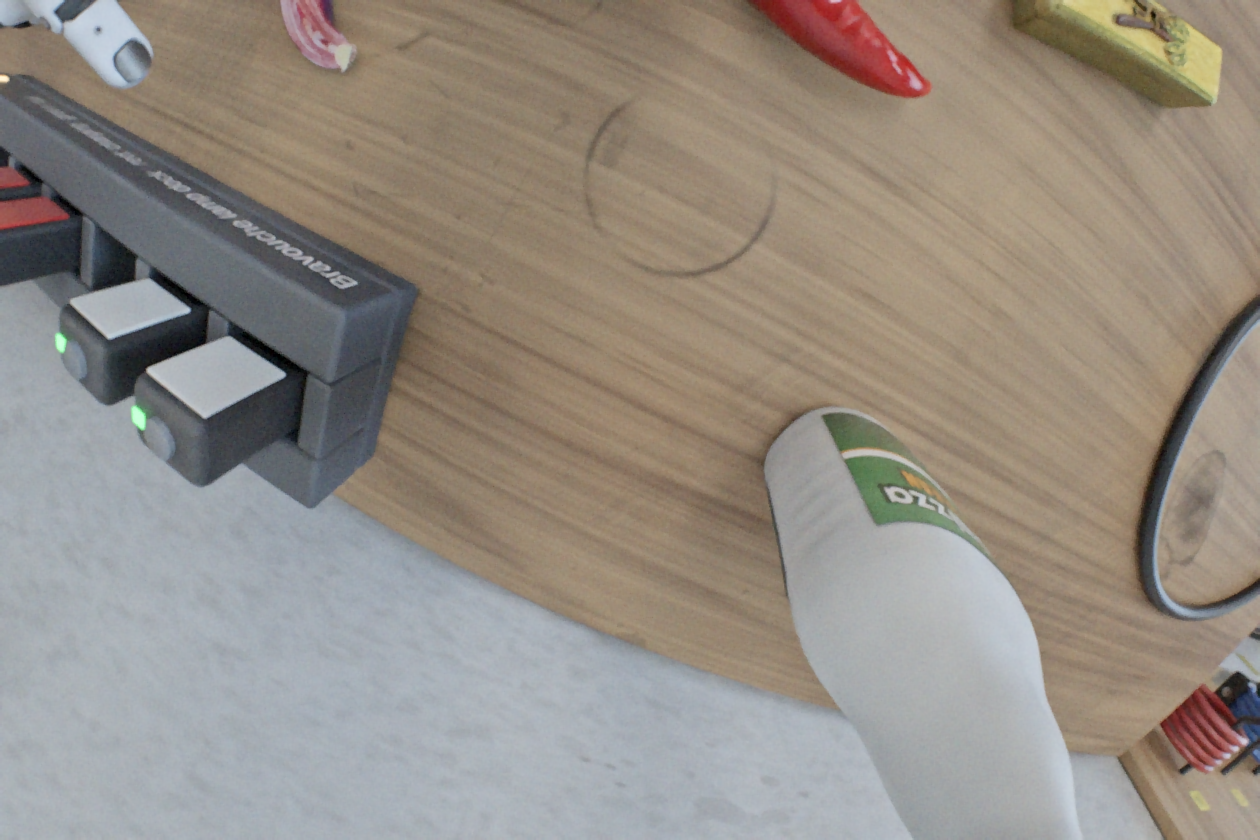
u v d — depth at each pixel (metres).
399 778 0.133
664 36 0.140
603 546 0.203
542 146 0.155
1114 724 0.235
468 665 0.190
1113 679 0.218
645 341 0.173
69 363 0.096
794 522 0.130
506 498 0.200
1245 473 0.165
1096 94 0.127
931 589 0.088
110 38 0.069
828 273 0.160
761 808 0.178
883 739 0.077
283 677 0.141
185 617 0.134
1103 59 0.114
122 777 0.076
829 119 0.144
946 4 0.126
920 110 0.140
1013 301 0.156
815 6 0.111
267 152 0.161
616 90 0.147
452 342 0.180
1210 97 0.098
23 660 0.077
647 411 0.182
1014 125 0.136
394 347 0.174
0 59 0.147
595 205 0.160
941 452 0.177
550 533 0.204
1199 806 0.208
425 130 0.156
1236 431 0.159
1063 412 0.166
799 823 0.175
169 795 0.082
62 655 0.089
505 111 0.152
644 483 0.191
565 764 0.168
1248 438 0.159
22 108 0.116
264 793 0.102
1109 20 0.098
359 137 0.158
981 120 0.138
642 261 0.165
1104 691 0.222
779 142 0.148
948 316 0.160
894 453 0.140
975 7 0.125
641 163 0.154
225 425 0.110
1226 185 0.127
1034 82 0.130
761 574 0.201
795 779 0.199
